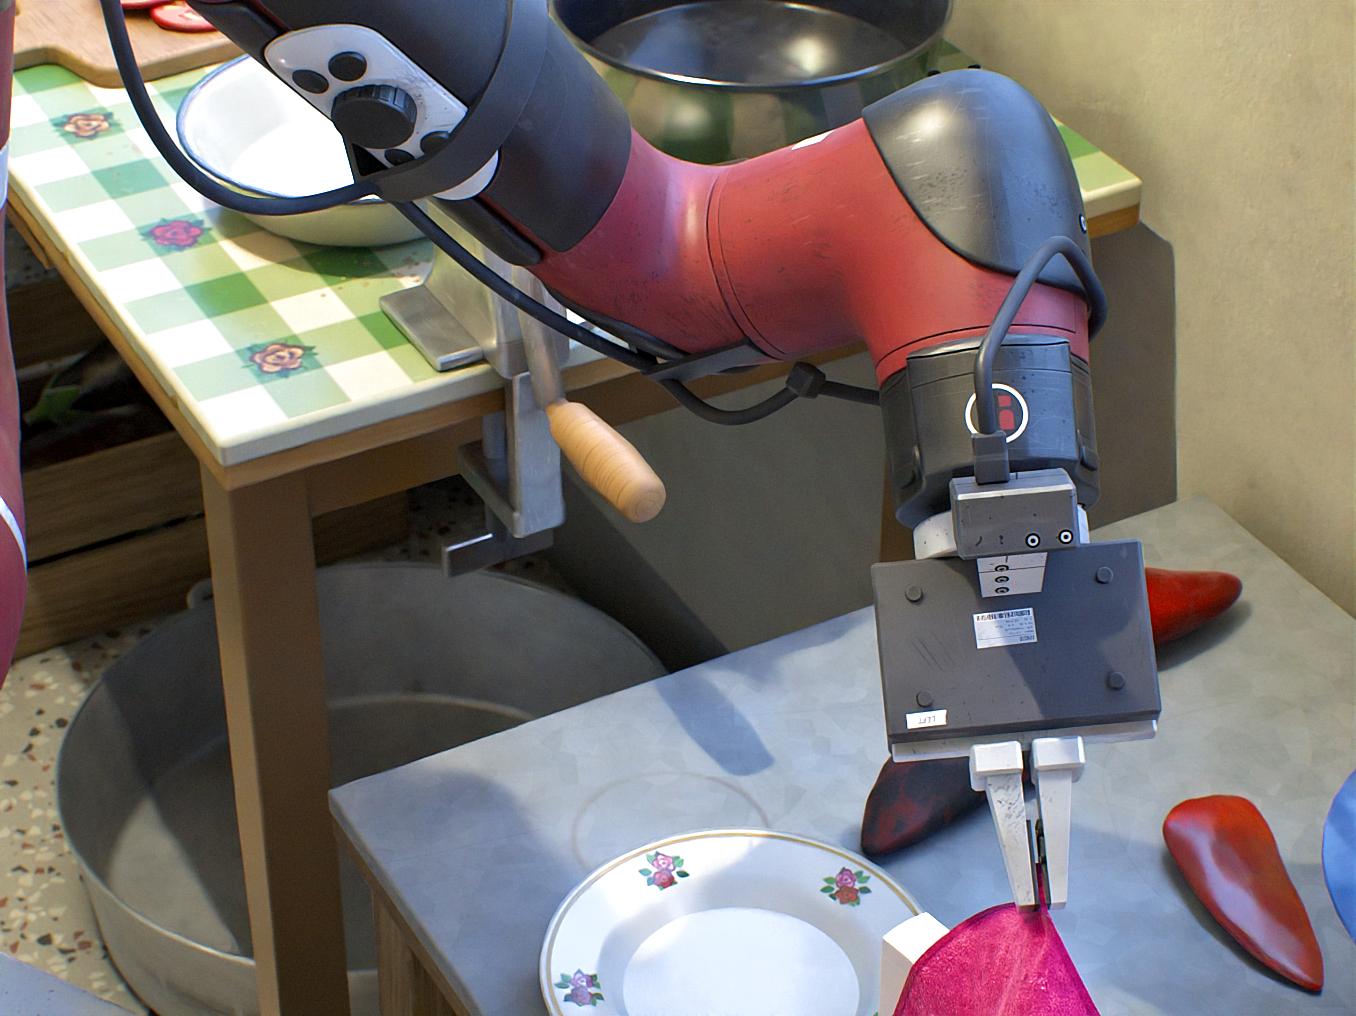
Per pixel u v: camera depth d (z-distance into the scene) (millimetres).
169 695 2362
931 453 1092
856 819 1418
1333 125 1485
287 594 1574
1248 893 1359
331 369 1447
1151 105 1619
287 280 1516
